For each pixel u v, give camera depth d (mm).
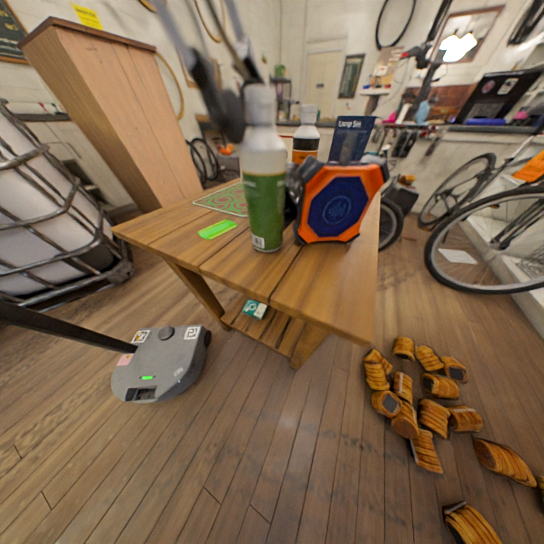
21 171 697
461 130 1467
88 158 1522
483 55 3649
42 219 737
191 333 719
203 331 763
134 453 561
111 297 1044
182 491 506
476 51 3643
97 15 1519
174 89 2244
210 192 497
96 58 826
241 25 138
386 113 3744
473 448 581
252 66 150
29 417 624
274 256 269
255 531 458
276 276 235
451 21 3542
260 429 609
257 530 460
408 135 1626
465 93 4046
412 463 554
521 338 883
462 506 493
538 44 2076
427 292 1112
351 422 627
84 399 666
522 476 498
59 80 970
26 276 816
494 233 1531
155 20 1859
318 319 186
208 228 332
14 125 860
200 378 726
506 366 780
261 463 549
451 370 683
